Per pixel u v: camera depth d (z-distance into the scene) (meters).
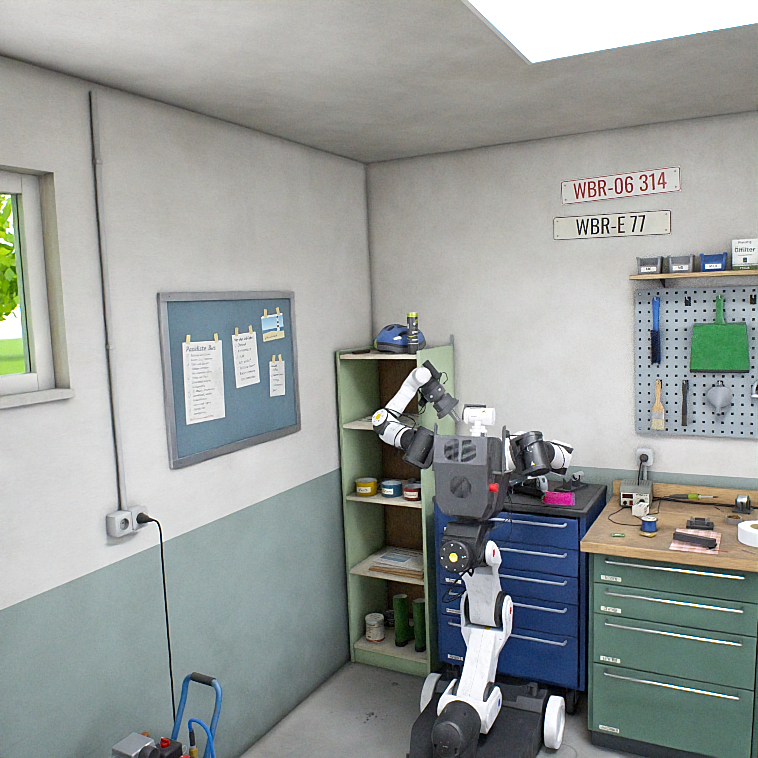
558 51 2.086
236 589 2.823
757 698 2.472
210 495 2.682
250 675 2.907
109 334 2.226
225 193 2.726
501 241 3.384
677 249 3.018
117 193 2.264
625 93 2.528
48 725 2.058
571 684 2.965
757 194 2.846
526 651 3.046
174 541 2.517
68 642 2.122
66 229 2.098
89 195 2.168
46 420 2.051
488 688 2.668
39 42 1.815
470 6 1.697
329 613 3.443
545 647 3.002
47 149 2.032
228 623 2.782
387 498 3.429
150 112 2.378
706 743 2.555
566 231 3.230
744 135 2.842
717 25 1.877
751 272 2.723
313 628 3.320
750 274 2.727
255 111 2.594
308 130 2.917
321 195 3.320
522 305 3.372
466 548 2.464
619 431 3.224
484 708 2.564
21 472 1.980
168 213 2.465
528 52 2.090
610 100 2.616
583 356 3.263
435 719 2.779
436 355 3.379
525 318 3.373
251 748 2.901
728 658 2.487
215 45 1.915
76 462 2.145
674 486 3.111
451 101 2.569
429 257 3.571
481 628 2.828
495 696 2.655
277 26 1.804
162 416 2.459
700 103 2.683
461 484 2.530
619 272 3.144
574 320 3.264
